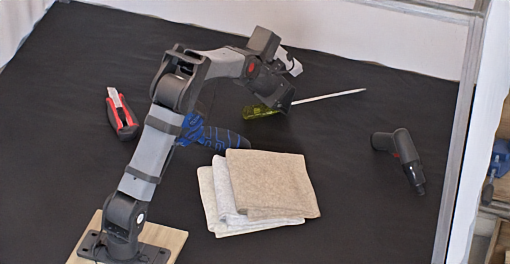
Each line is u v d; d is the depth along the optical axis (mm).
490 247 3705
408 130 2984
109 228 2607
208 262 2663
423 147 2940
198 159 2898
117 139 2944
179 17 3273
